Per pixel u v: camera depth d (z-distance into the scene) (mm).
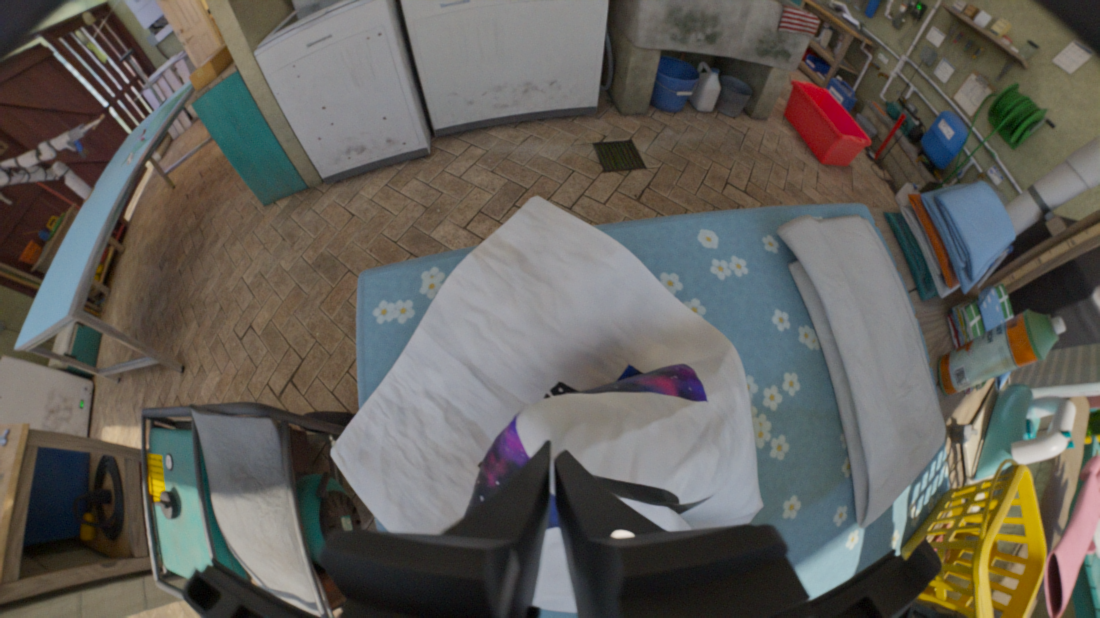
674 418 146
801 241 294
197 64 1555
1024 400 156
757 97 1609
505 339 228
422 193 1461
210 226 1464
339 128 1215
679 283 312
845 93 1745
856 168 1677
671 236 332
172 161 1947
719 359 199
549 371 231
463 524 65
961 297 324
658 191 1471
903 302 291
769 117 1794
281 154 1252
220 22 512
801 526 218
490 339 232
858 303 279
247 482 489
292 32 719
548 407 128
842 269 293
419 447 252
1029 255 304
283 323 1216
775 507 229
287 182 1417
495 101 1461
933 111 1153
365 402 267
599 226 337
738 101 1620
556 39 1208
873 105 1595
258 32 713
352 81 1037
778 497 232
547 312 220
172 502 373
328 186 1509
